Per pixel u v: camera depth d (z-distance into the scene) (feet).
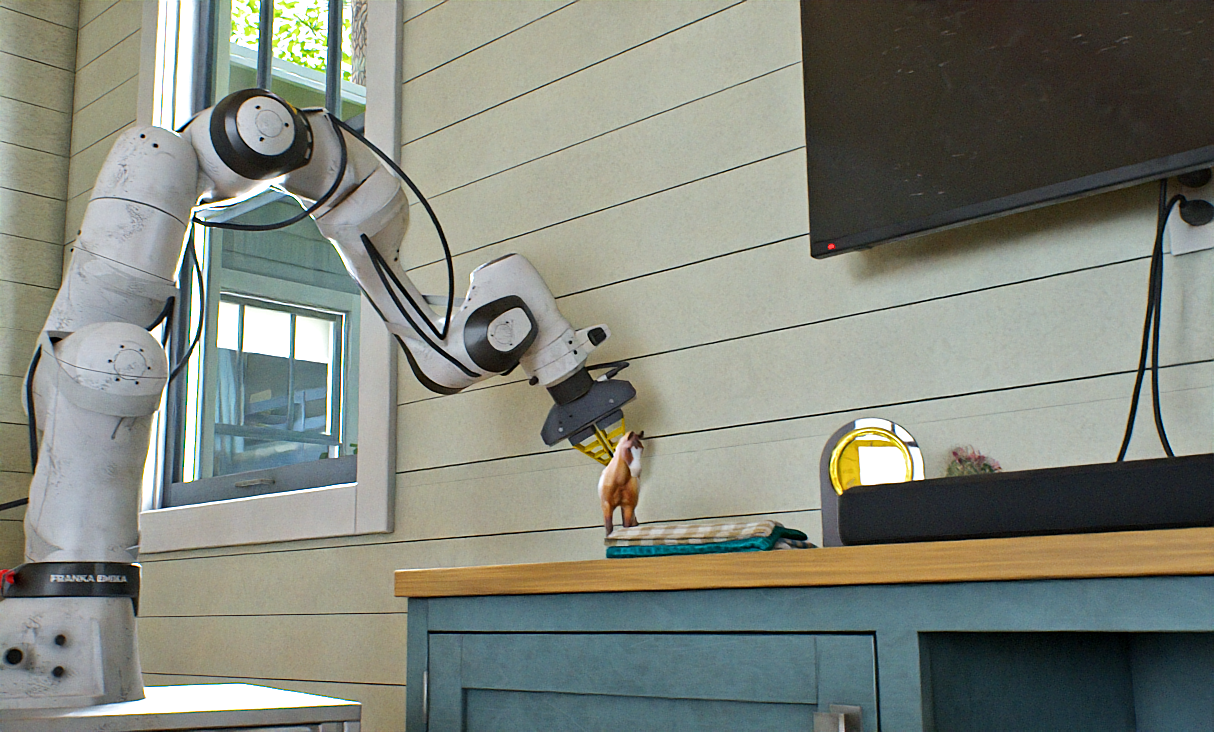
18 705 4.064
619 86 6.566
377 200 5.190
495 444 6.908
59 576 4.264
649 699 3.975
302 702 4.179
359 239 5.202
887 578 3.338
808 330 5.557
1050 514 3.525
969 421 4.972
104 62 11.097
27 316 10.926
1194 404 4.391
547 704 4.283
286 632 8.094
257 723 3.941
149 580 9.430
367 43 8.125
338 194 5.082
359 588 7.612
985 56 4.651
